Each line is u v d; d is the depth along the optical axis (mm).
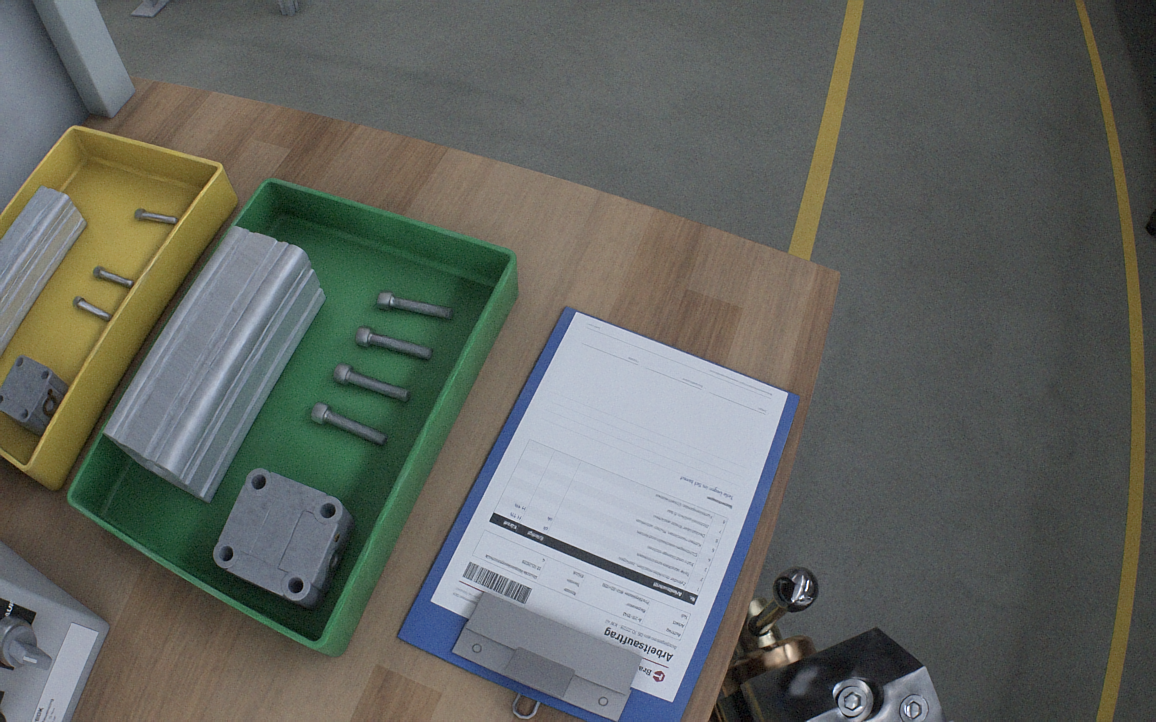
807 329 518
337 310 513
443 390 443
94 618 393
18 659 292
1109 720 1136
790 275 538
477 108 1816
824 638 1254
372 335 494
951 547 1327
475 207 561
